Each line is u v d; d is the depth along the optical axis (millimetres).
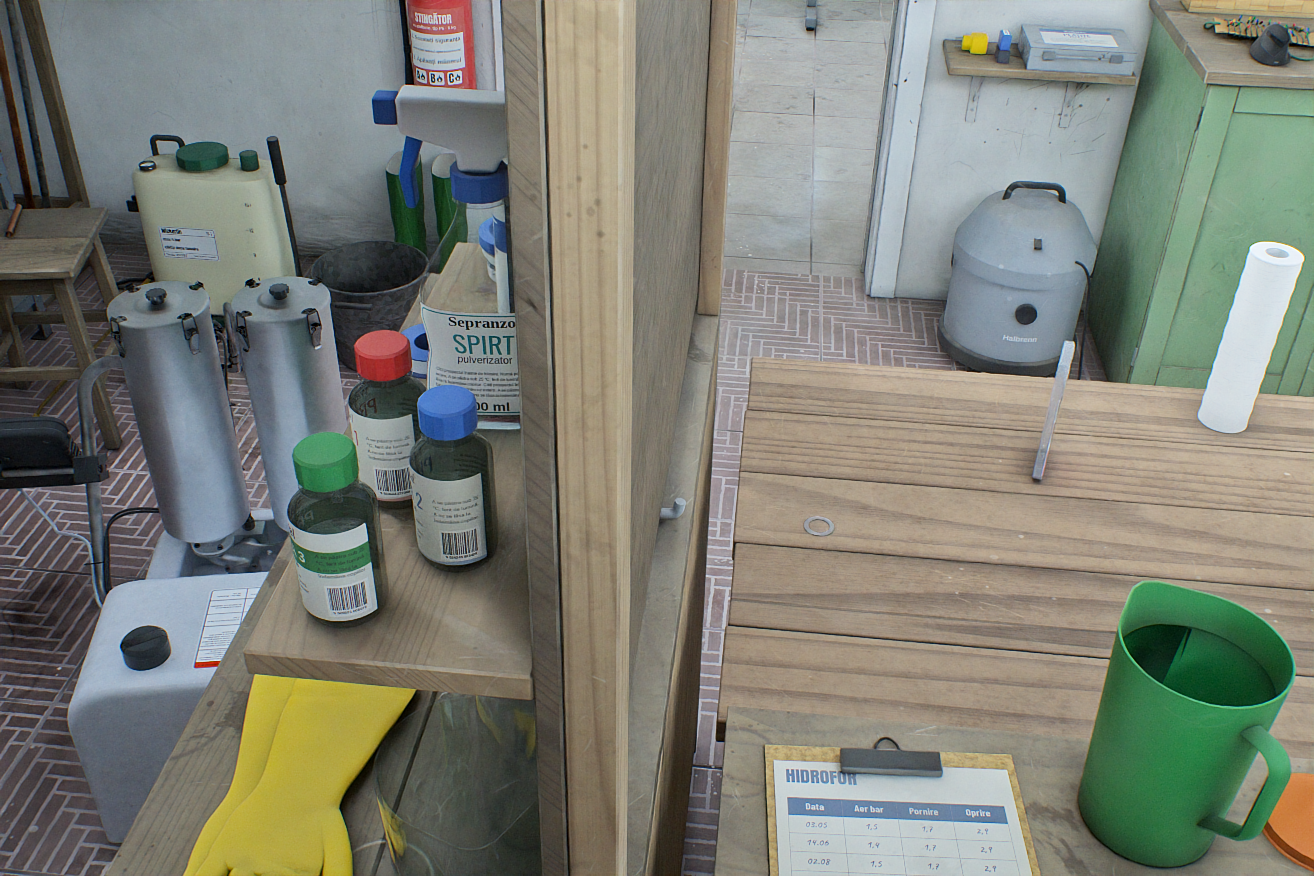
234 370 2387
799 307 3595
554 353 555
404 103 727
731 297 3633
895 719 1274
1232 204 2845
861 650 1352
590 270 530
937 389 1775
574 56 479
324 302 2091
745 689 1302
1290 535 1529
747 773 1150
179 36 3437
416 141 745
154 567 2352
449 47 3211
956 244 3198
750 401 1739
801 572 1453
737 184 4273
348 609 677
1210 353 3059
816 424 1697
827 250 3890
